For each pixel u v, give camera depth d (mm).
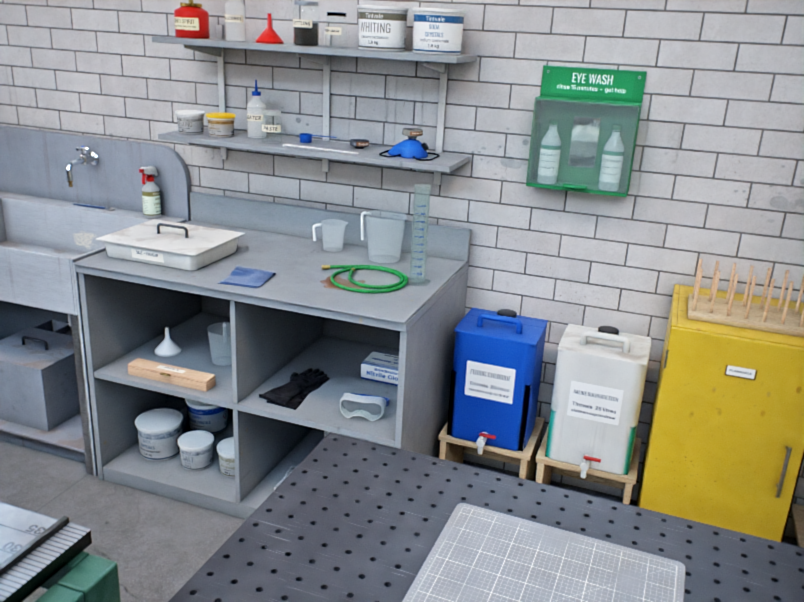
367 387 2780
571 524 1554
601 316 2812
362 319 2324
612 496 3010
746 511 2369
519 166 2747
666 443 2391
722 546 1512
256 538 1465
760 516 2359
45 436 3062
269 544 1450
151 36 3101
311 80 2921
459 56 2466
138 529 2684
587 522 1563
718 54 2425
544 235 2793
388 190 2950
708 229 2593
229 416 3340
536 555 1453
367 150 2789
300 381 2764
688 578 1418
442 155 2763
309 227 3067
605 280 2766
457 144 2801
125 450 3048
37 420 3097
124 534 2655
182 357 2947
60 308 2766
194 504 2825
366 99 2869
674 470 2409
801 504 2771
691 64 2459
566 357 2541
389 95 2833
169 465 2960
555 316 2872
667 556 1474
